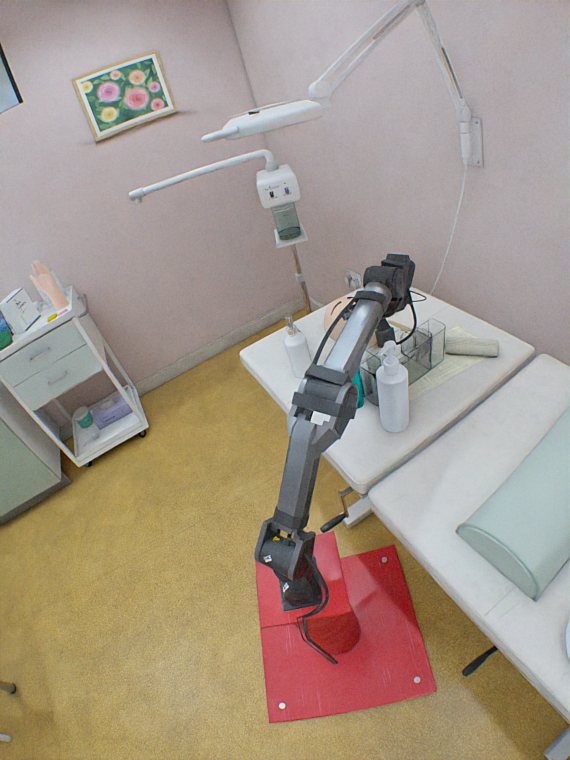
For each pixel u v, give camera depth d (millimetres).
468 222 1080
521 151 783
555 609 476
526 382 844
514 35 590
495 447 741
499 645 488
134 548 1481
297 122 571
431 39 666
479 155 895
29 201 1458
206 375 2282
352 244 1740
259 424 1869
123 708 975
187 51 1434
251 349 1227
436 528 651
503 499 586
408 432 834
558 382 815
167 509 1604
